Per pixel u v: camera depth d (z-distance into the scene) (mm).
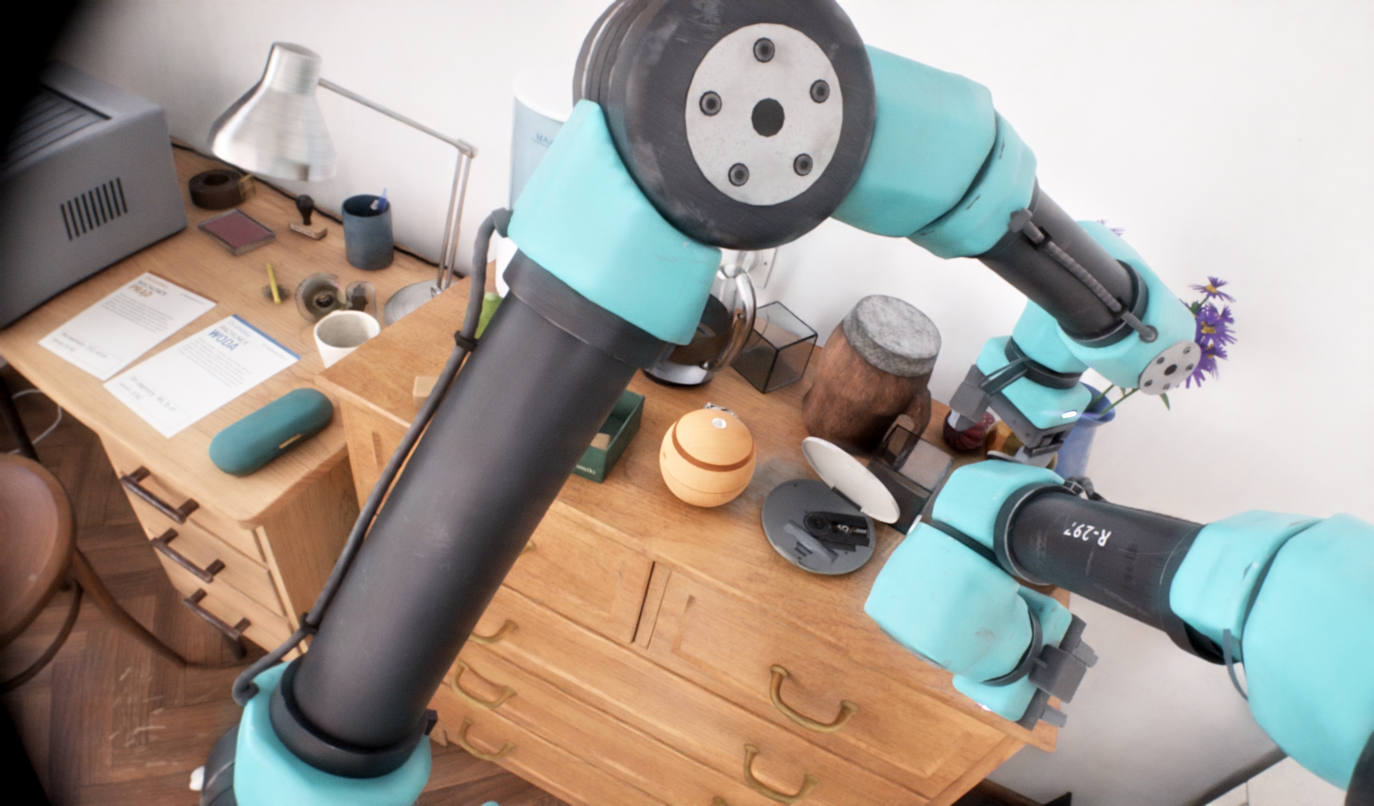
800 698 813
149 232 1022
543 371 304
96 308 925
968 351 1005
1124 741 1373
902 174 330
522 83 758
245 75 1149
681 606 777
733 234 295
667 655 847
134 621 1152
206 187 1131
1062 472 866
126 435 809
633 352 313
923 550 483
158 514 955
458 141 965
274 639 1063
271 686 353
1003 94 802
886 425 876
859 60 287
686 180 276
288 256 1120
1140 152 787
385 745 348
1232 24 683
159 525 981
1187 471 996
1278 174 748
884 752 820
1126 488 1046
